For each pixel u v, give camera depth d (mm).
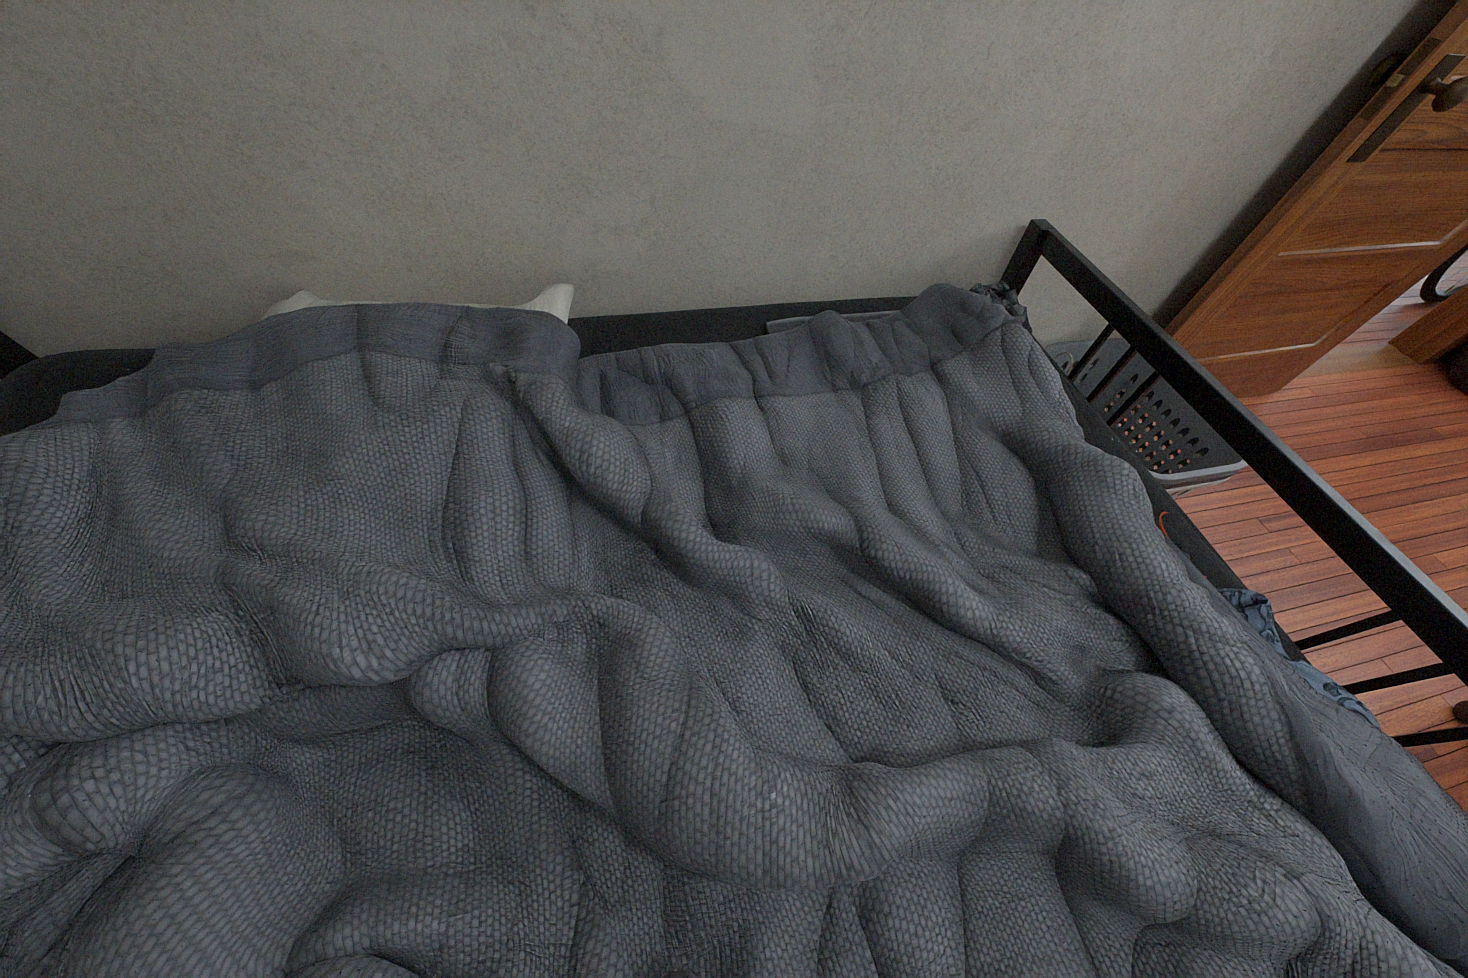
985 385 850
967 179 996
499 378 677
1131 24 839
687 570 621
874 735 567
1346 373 2033
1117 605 635
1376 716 1196
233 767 451
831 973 442
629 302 1045
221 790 425
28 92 619
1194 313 1338
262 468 554
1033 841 461
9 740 399
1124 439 1536
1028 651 591
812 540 673
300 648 436
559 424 635
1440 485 1696
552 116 760
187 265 808
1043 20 805
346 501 555
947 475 779
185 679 419
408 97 704
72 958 361
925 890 469
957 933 453
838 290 1143
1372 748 542
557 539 602
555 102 747
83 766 394
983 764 459
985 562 685
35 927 398
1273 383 1821
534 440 666
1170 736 513
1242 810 496
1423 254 1399
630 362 877
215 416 584
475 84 709
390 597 456
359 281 888
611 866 486
